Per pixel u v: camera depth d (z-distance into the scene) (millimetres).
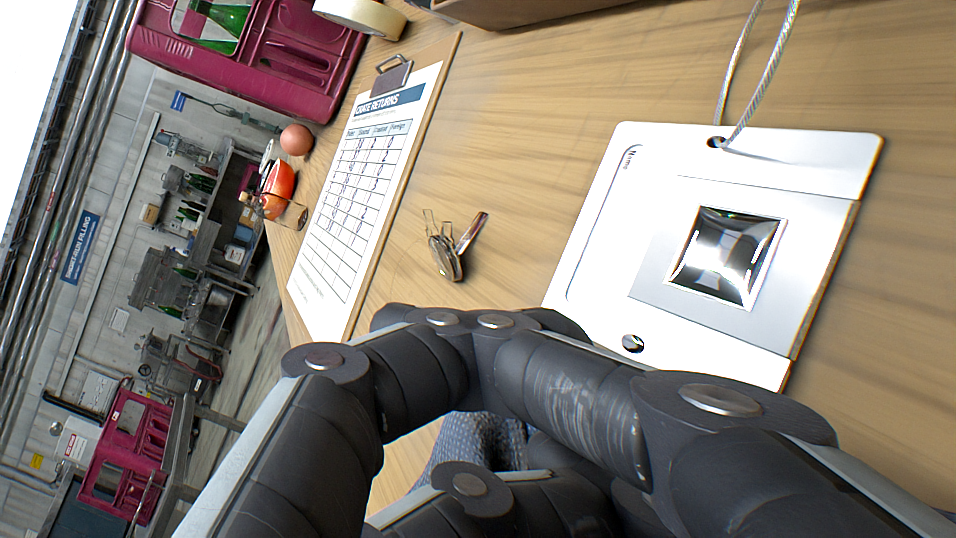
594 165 176
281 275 608
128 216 5091
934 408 83
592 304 140
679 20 163
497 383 80
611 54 188
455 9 268
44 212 5014
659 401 57
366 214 380
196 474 4053
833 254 101
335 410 65
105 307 5235
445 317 93
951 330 84
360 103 526
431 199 290
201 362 4791
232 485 52
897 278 92
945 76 96
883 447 87
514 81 249
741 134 123
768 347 105
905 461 84
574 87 202
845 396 93
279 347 3011
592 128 184
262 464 54
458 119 294
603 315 137
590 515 83
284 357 83
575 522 83
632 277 134
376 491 234
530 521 84
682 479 50
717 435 50
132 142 4992
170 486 1740
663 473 56
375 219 357
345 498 53
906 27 105
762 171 117
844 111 110
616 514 84
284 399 69
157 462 1859
